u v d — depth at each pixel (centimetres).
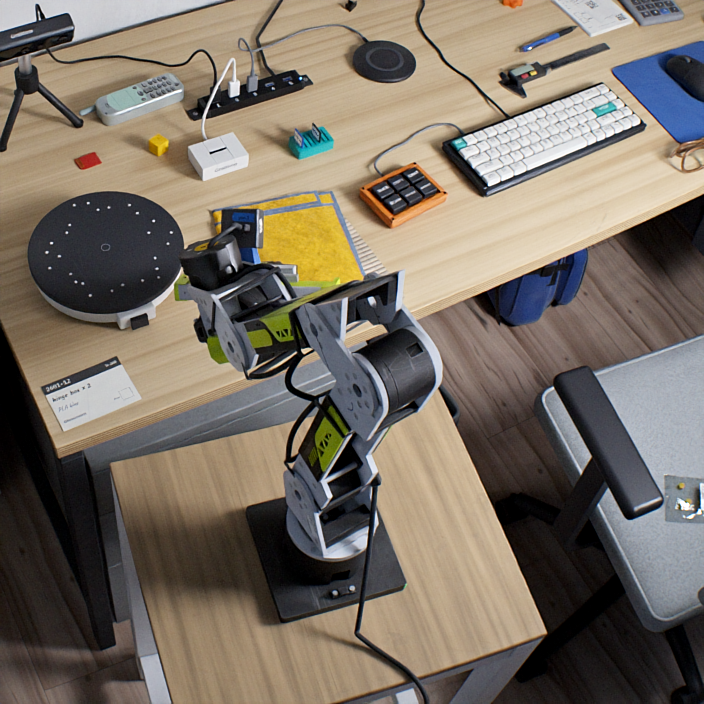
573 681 169.7
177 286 125.5
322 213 146.5
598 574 183.8
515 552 188.5
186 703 104.4
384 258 142.2
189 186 152.2
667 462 148.3
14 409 199.7
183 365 131.7
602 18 175.7
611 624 176.5
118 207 144.7
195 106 163.4
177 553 116.5
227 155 152.4
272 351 98.4
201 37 174.7
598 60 169.2
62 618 183.6
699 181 150.1
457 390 213.9
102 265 138.0
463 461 122.9
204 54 171.7
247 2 180.8
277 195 150.5
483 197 149.2
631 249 237.4
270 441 126.0
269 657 107.6
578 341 220.7
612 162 153.2
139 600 147.8
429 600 111.1
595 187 149.9
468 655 106.3
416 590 112.1
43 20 150.2
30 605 185.3
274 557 114.2
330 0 180.8
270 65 169.5
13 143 159.1
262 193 150.9
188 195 151.0
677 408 155.2
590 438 130.0
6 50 148.2
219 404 144.0
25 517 197.7
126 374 130.9
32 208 150.1
